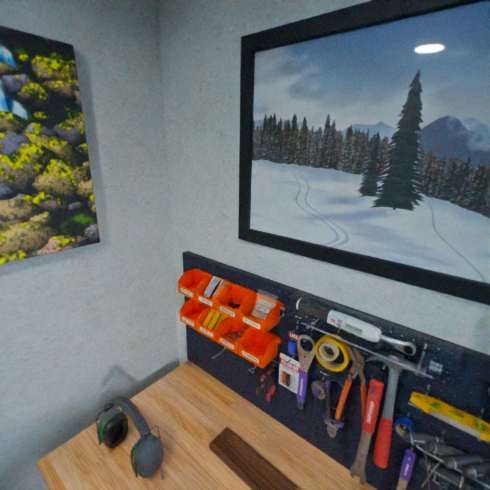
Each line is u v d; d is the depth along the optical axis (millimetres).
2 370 869
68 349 1010
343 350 767
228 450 935
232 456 917
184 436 986
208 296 1032
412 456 719
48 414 1003
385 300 736
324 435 924
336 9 658
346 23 630
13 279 843
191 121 1027
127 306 1158
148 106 1052
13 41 711
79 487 831
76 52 847
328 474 881
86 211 928
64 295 963
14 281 846
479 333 624
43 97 780
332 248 772
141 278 1182
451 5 521
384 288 731
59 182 852
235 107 894
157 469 860
